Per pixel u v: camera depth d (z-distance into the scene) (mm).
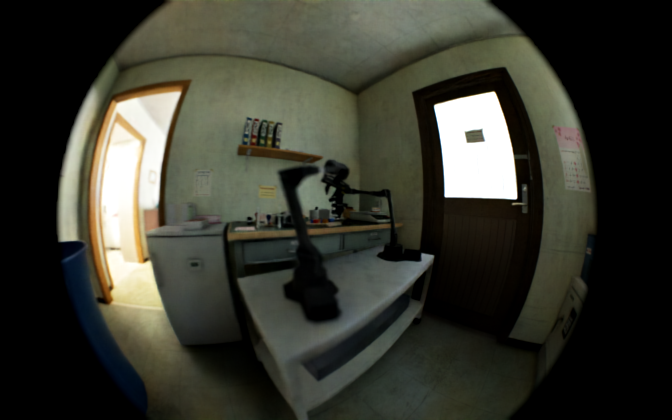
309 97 1399
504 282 604
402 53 903
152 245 489
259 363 648
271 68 1125
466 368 423
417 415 263
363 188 1785
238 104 1044
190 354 515
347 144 1708
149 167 1597
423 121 1079
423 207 1170
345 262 904
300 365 521
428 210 1140
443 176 1053
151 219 1647
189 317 590
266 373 584
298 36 802
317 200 1557
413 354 701
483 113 654
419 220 1218
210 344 675
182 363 415
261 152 1114
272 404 385
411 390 434
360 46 921
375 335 675
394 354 738
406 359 674
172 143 788
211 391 336
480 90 589
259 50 903
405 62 1018
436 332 849
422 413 264
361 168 1796
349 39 844
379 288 583
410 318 848
